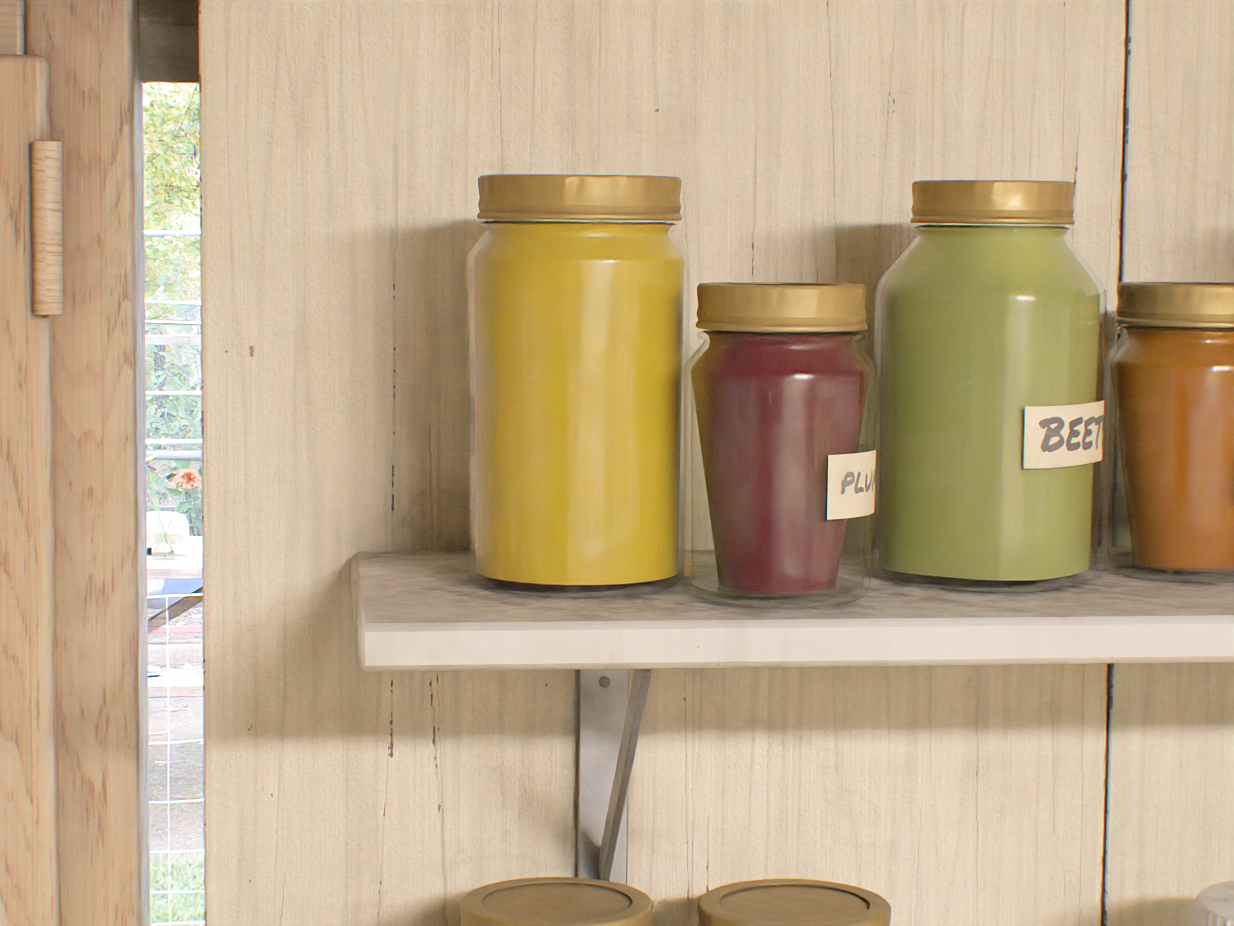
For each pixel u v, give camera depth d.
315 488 1.204
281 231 1.191
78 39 1.209
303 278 1.194
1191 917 1.275
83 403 1.225
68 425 1.225
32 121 1.189
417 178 1.196
